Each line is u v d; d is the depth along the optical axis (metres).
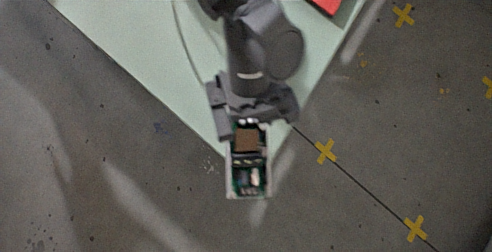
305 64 0.854
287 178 1.693
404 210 1.676
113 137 1.719
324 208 1.679
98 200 1.689
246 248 1.663
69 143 1.717
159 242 1.668
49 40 1.768
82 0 0.873
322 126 1.717
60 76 1.750
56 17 1.779
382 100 1.728
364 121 1.718
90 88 1.743
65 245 1.670
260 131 0.698
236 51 0.553
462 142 1.705
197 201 1.686
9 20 1.778
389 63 1.746
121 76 1.748
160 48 0.860
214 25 0.865
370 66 1.745
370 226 1.669
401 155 1.701
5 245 1.673
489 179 1.688
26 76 1.750
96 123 1.726
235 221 1.675
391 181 1.689
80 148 1.714
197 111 0.845
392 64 1.745
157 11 0.870
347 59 1.749
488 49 1.749
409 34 1.759
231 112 0.577
